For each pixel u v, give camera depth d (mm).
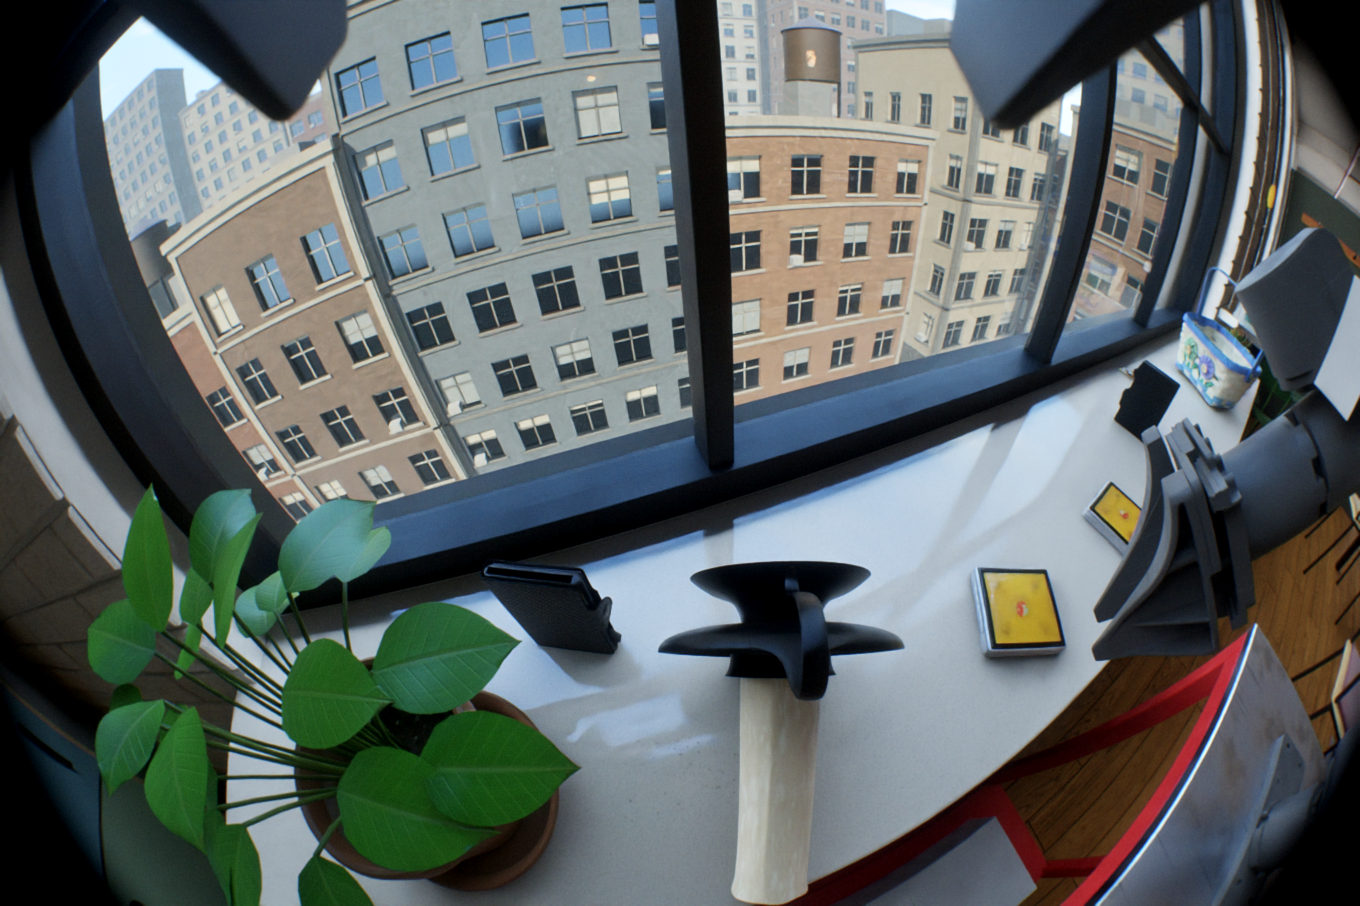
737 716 242
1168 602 116
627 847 180
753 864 145
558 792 191
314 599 297
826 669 117
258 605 124
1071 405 444
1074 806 519
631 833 187
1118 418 406
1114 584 165
